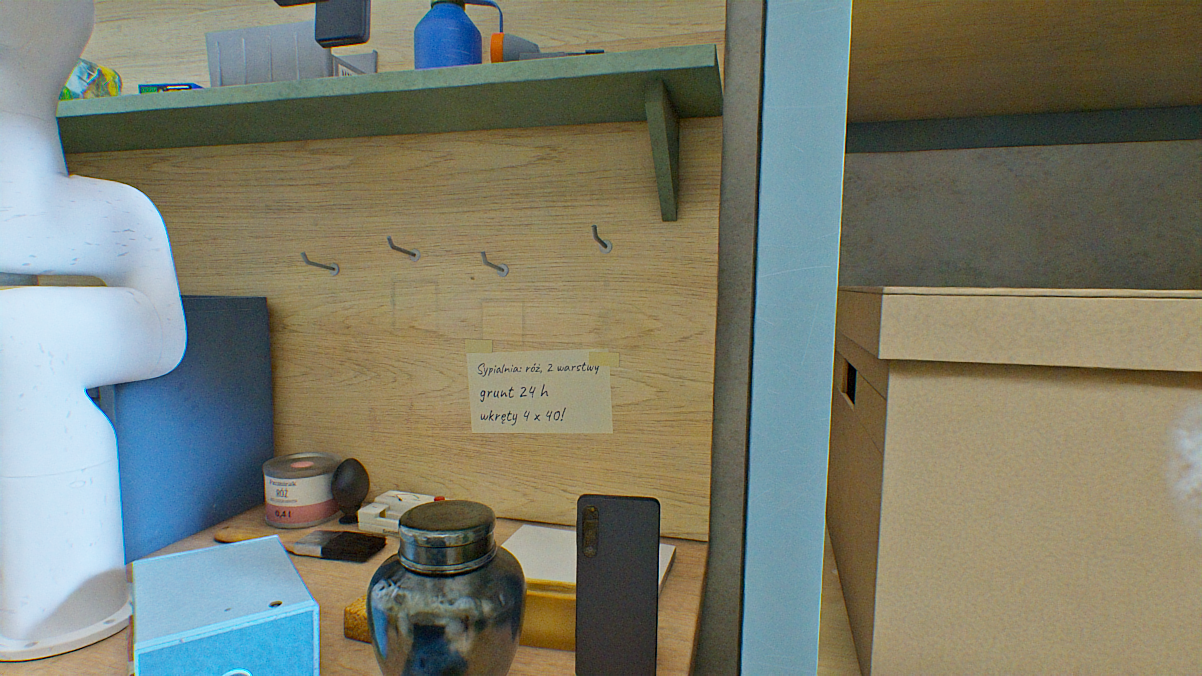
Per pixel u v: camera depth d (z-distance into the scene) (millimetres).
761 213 286
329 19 358
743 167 778
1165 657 323
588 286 806
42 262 561
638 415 804
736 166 780
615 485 821
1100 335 313
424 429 889
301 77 724
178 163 958
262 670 445
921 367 345
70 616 561
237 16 906
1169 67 526
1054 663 339
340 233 895
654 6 751
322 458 898
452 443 879
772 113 281
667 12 748
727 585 833
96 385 594
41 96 565
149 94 739
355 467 840
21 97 548
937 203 725
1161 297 304
